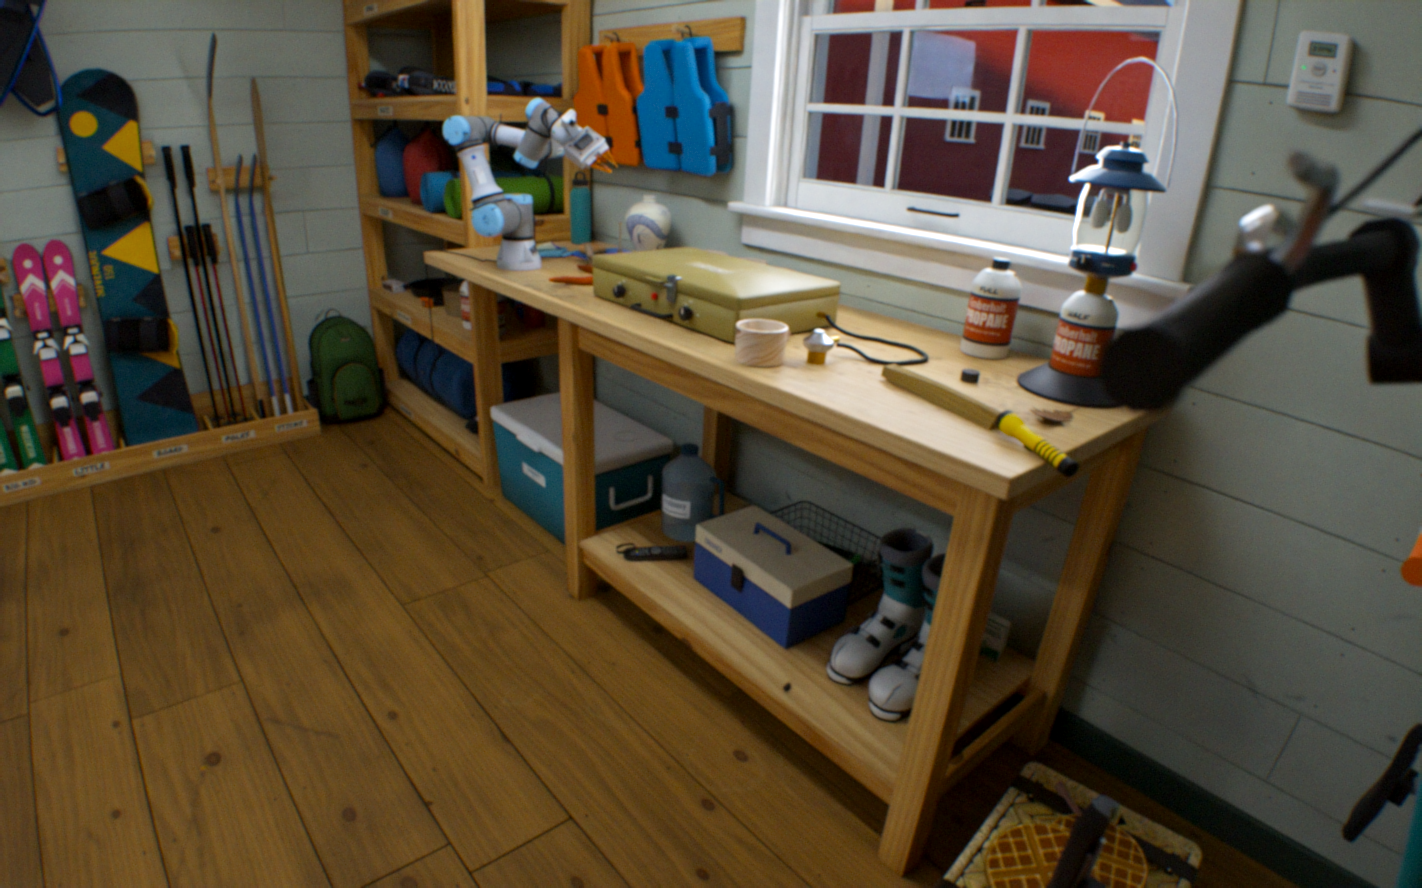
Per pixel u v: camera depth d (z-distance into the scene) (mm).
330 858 1416
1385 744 1248
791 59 1970
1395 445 1157
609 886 1411
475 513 2710
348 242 3355
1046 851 1163
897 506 2034
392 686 1879
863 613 1914
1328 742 1331
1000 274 1504
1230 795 1505
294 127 3038
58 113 2446
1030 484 1078
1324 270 360
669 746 1749
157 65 2631
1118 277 1273
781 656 1745
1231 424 1363
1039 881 1122
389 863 1420
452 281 3466
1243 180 1245
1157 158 1370
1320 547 1285
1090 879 734
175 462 2928
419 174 2846
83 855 1341
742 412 1512
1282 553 1339
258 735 1692
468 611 2181
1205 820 1543
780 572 1761
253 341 3239
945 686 1256
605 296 1877
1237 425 1355
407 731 1744
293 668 1912
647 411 2834
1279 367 1276
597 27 2511
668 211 2339
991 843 1191
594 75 2380
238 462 2993
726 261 1884
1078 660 1727
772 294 1575
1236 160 1245
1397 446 1155
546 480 2502
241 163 2809
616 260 1827
